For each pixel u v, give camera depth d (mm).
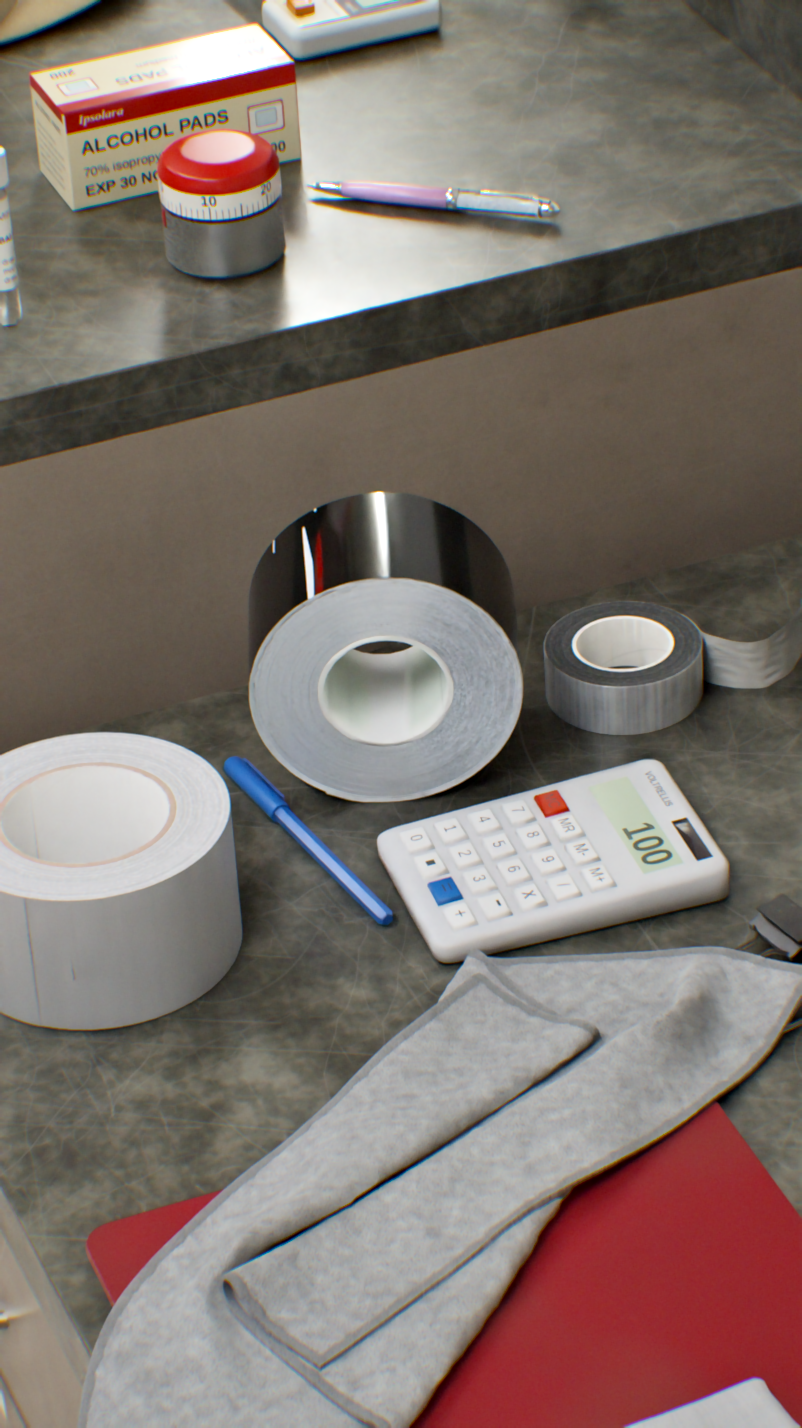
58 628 2090
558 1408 1640
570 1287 1699
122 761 1907
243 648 2142
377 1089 1801
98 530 2068
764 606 2127
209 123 2171
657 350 2147
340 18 2303
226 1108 1812
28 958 1844
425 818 1986
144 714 2073
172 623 2116
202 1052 1846
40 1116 1814
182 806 1875
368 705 2003
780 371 2186
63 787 1909
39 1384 1845
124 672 2120
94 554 2075
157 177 2176
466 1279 1693
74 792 1913
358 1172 1740
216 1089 1823
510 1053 1821
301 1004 1871
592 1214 1735
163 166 2081
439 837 1949
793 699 2055
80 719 2125
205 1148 1790
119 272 2109
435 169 2187
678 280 2129
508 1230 1714
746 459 2208
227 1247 1701
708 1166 1757
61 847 1927
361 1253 1712
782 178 2157
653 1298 1691
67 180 2161
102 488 2056
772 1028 1828
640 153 2190
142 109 2152
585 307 2114
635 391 2155
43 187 2193
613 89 2256
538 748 2030
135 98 2147
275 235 2097
